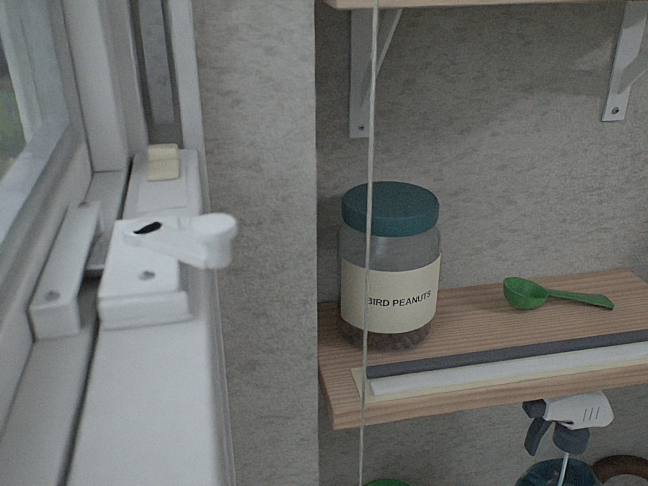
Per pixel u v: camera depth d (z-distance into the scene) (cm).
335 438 69.9
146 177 30.1
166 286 19.0
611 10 53.9
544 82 55.7
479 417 73.1
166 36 33.5
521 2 36.2
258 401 46.7
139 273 19.7
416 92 53.6
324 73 51.3
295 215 40.4
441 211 59.5
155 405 16.0
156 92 34.2
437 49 52.3
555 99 56.6
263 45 35.2
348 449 71.1
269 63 35.8
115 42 31.4
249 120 37.0
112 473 14.1
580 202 62.3
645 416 79.1
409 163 56.5
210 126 36.7
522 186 60.1
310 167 39.1
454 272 63.0
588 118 58.2
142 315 18.9
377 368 51.1
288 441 49.1
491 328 57.2
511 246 63.0
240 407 46.6
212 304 36.7
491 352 52.9
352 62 50.9
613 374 51.7
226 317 42.8
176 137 36.1
